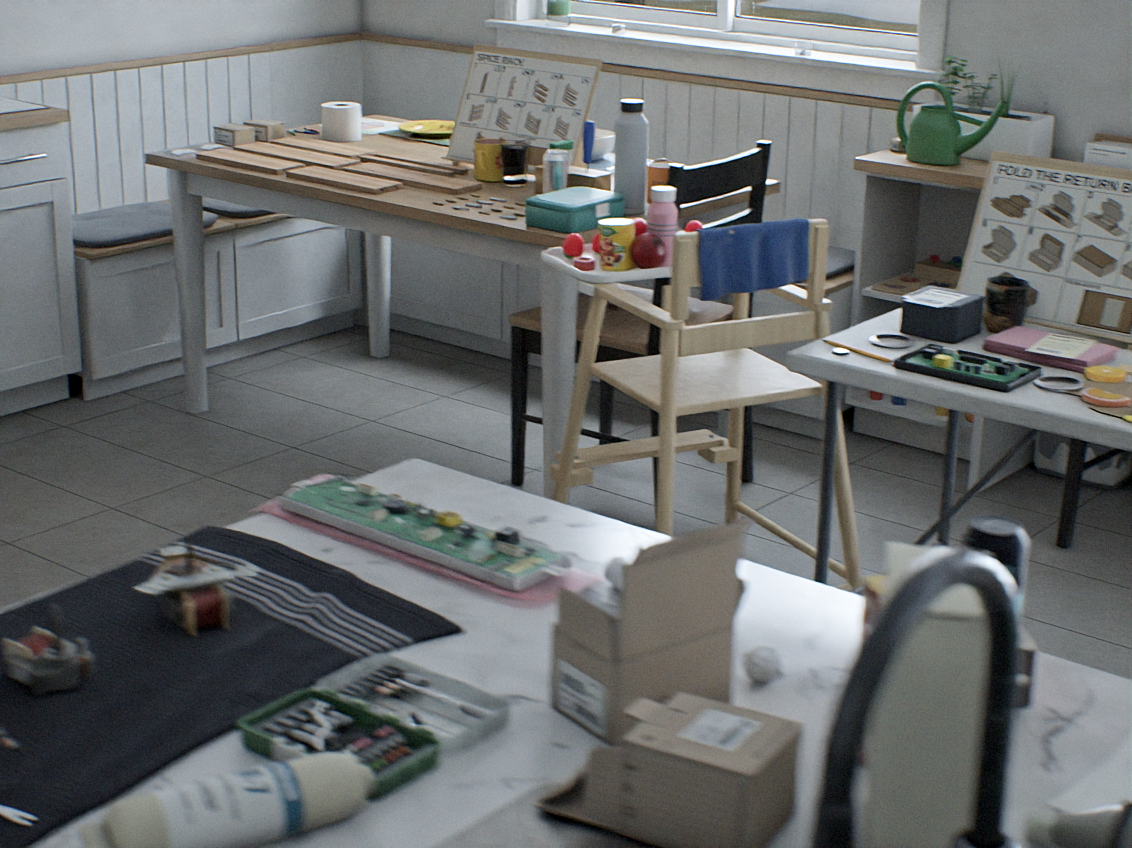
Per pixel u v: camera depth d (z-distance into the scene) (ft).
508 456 16.746
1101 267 11.796
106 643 6.040
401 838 4.975
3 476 16.057
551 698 5.681
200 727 5.512
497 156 15.938
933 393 10.863
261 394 18.321
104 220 18.214
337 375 18.950
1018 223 12.160
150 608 6.301
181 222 17.138
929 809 4.693
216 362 19.224
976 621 4.531
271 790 4.872
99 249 17.634
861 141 17.666
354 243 20.205
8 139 16.663
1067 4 16.156
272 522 7.082
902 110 16.385
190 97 19.731
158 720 5.520
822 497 11.732
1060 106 16.420
